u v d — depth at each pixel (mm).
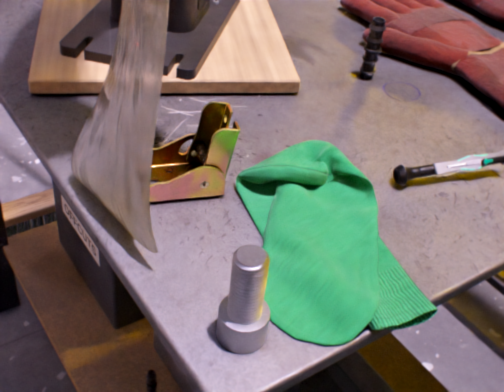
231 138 459
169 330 391
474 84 631
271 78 598
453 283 441
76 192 479
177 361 382
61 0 685
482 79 628
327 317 403
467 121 601
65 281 1233
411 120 594
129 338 1146
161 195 472
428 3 751
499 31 759
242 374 372
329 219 466
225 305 383
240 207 482
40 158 514
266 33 667
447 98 630
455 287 439
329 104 603
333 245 451
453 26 695
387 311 407
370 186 488
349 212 477
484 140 579
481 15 790
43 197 1528
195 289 417
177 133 547
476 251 467
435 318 1478
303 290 417
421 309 406
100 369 1093
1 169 1748
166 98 587
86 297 1208
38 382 1267
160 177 495
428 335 1438
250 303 364
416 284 437
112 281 1080
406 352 1174
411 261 454
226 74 597
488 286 1569
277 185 489
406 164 541
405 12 722
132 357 1116
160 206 475
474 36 684
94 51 588
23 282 1223
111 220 459
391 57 686
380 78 649
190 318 399
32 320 1378
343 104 605
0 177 1722
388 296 421
